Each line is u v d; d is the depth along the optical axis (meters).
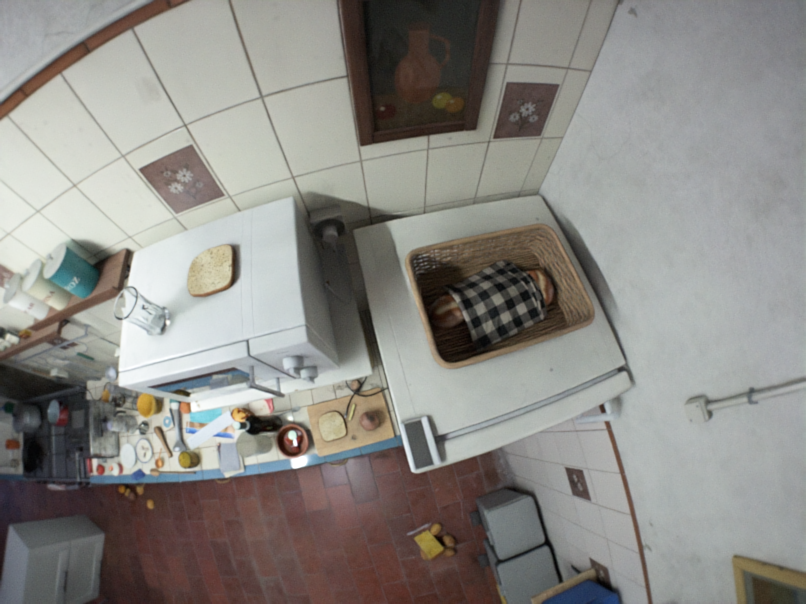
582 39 0.418
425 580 1.525
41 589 0.654
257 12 0.281
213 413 1.132
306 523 1.666
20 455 0.859
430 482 1.811
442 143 0.628
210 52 0.305
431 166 0.687
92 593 1.041
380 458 1.870
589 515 0.902
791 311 0.238
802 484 0.195
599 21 0.377
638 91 0.407
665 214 0.456
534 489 1.444
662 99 0.365
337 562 1.562
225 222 0.580
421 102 0.511
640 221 0.526
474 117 0.561
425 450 0.551
